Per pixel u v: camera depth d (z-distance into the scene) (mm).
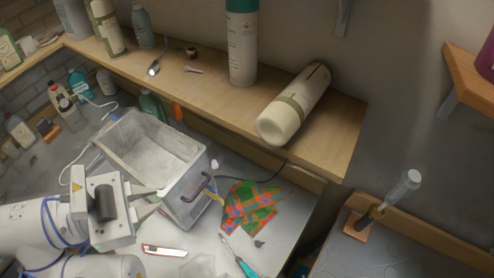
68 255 313
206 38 631
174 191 507
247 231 678
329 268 566
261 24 498
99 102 1149
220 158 879
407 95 391
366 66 413
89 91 1127
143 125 718
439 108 354
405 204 569
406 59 350
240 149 864
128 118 679
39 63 907
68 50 1029
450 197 446
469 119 321
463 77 196
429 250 552
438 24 273
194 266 602
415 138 433
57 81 1046
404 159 486
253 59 458
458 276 464
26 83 878
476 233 434
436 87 339
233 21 391
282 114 344
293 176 771
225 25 560
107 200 333
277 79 520
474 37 240
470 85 185
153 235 665
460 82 198
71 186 276
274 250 634
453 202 447
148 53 638
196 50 582
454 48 258
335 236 633
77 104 1149
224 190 783
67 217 287
